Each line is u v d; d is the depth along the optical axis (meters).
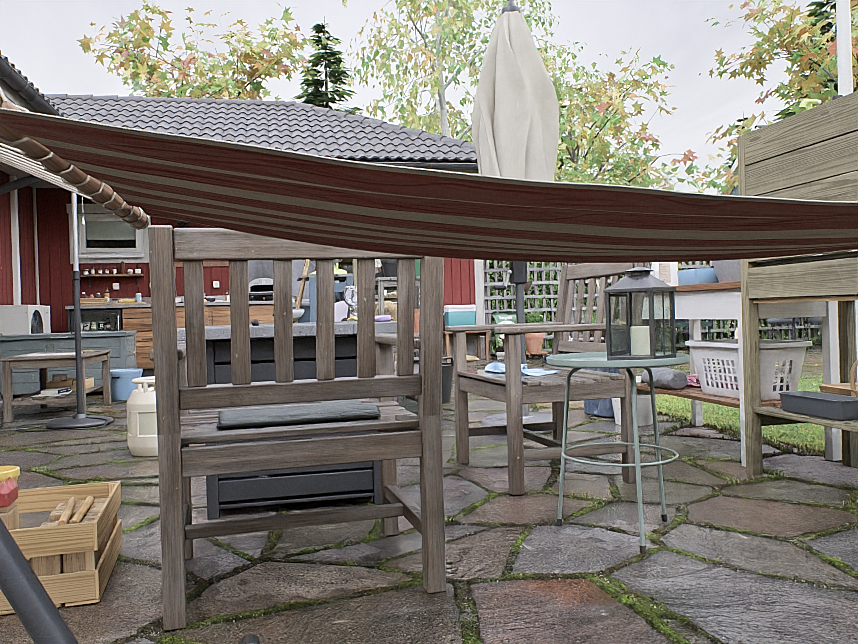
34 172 1.175
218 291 9.704
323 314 1.689
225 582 1.906
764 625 1.555
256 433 1.705
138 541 2.276
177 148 0.627
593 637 1.522
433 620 1.629
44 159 0.789
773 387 3.229
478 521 2.383
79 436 4.431
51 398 5.228
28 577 0.955
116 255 9.388
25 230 8.879
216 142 0.609
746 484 2.771
